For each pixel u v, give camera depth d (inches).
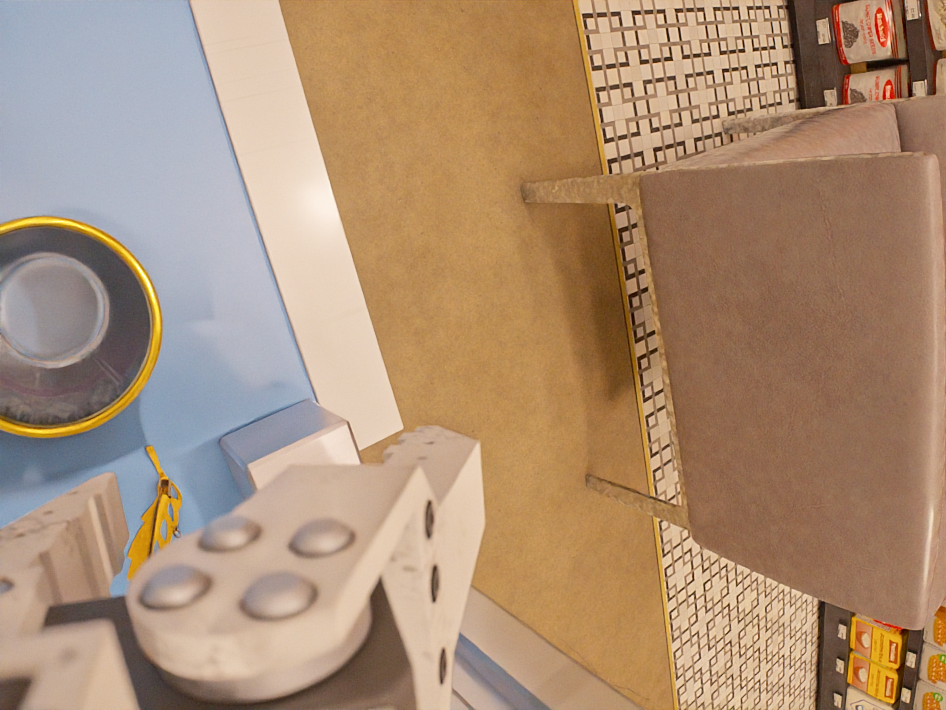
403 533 3.09
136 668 2.14
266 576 2.08
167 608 2.01
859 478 33.37
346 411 9.81
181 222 7.98
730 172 33.17
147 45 7.40
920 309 27.60
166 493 8.24
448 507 3.73
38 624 2.34
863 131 42.69
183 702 1.97
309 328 9.29
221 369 8.54
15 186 6.85
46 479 7.47
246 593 2.02
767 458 38.15
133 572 8.18
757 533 41.13
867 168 27.21
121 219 7.57
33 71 6.74
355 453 8.28
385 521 2.56
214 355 8.47
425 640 3.21
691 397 41.63
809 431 34.95
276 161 8.66
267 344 8.85
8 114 6.68
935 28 53.34
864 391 31.34
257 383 8.85
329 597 2.05
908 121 45.49
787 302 33.08
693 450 43.33
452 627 3.72
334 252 9.33
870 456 32.36
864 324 30.04
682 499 47.23
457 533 3.96
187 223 8.02
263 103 8.43
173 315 8.10
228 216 8.30
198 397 8.42
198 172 8.00
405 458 4.49
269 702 1.97
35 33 6.68
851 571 35.94
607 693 5.27
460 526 4.06
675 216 37.08
